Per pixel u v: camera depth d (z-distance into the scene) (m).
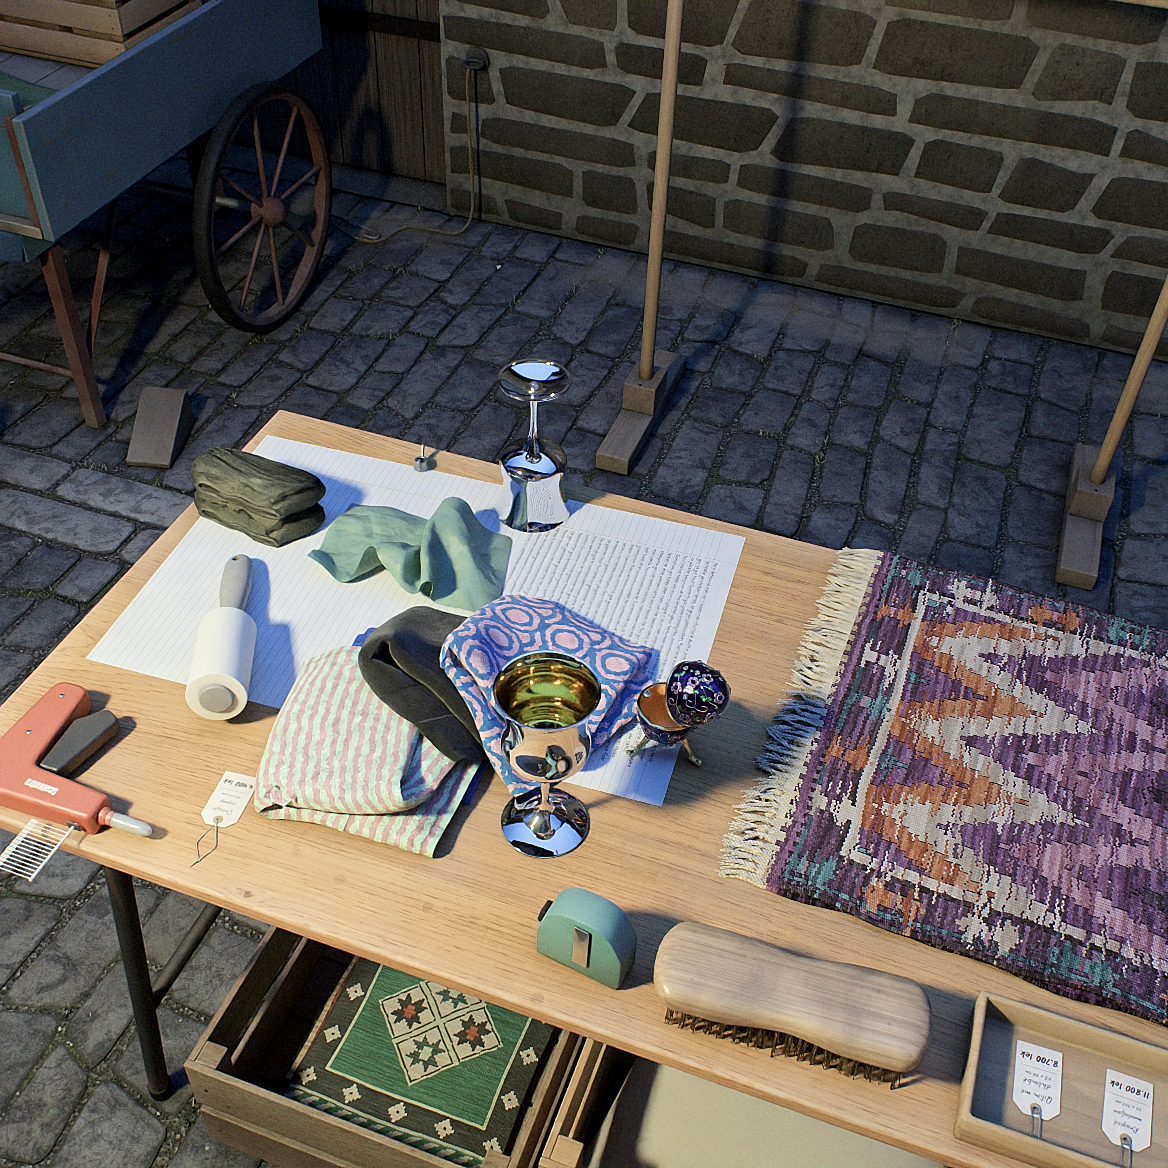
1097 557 2.429
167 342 2.942
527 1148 1.443
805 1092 0.915
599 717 1.133
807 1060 0.933
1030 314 3.054
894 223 3.029
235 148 3.675
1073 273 2.957
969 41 2.717
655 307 2.586
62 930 1.828
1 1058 1.686
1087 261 2.930
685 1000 0.910
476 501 1.385
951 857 1.056
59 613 2.289
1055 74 2.700
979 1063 0.929
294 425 1.475
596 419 2.771
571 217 3.315
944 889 1.033
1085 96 2.708
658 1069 1.517
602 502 1.391
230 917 1.854
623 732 1.154
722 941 0.941
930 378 2.933
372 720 1.089
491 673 1.108
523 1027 1.703
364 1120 1.605
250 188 3.507
